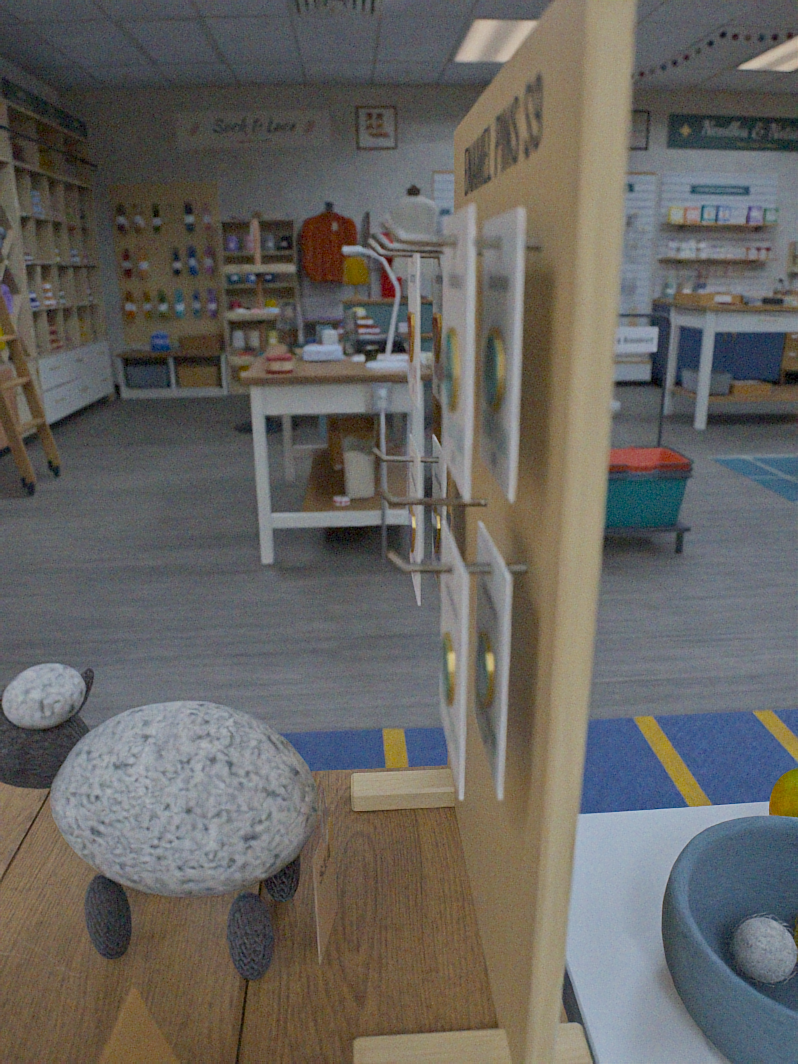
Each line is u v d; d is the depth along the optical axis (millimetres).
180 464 4842
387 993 381
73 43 5542
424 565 274
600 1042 406
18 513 3879
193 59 6090
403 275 5592
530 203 254
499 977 355
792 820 470
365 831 497
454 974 391
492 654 278
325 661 2360
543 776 260
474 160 361
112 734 379
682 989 394
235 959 379
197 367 7498
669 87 7171
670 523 3178
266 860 362
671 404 6325
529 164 254
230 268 5392
